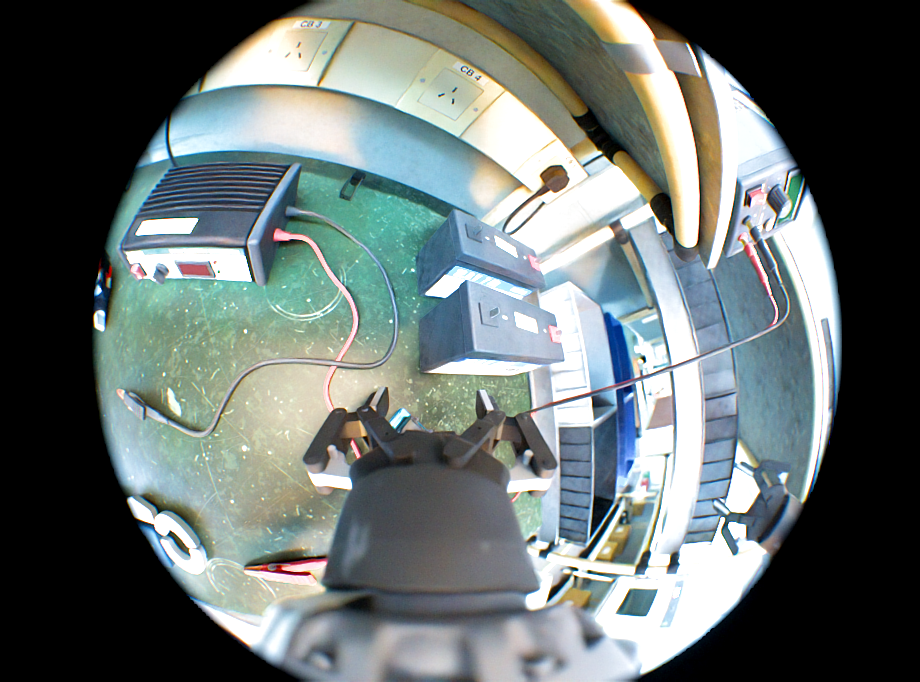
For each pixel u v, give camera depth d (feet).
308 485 0.419
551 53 0.231
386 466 0.306
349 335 0.643
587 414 1.635
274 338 0.480
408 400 0.708
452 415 0.797
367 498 0.176
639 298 3.151
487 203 1.315
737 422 0.589
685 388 0.973
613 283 2.580
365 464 0.300
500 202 1.312
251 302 0.444
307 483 0.419
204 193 0.176
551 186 0.766
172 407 0.180
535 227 1.574
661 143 0.175
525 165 0.735
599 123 0.574
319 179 0.675
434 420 0.745
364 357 0.656
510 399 1.018
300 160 0.613
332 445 0.321
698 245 0.400
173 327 0.221
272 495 0.335
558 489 1.631
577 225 1.539
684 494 0.765
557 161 0.695
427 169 0.999
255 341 0.436
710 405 0.819
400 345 0.751
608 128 0.533
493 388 0.969
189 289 0.275
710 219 0.262
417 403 0.725
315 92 0.344
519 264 0.832
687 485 0.773
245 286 0.434
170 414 0.167
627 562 3.978
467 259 0.669
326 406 0.535
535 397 2.010
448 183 1.121
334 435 0.349
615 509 7.350
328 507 0.427
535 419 1.945
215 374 0.324
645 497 6.829
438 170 1.018
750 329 0.972
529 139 0.619
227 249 0.279
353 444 0.537
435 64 0.280
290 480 0.391
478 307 0.594
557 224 1.537
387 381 0.682
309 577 0.228
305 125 0.494
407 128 0.718
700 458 0.758
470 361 0.657
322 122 0.525
